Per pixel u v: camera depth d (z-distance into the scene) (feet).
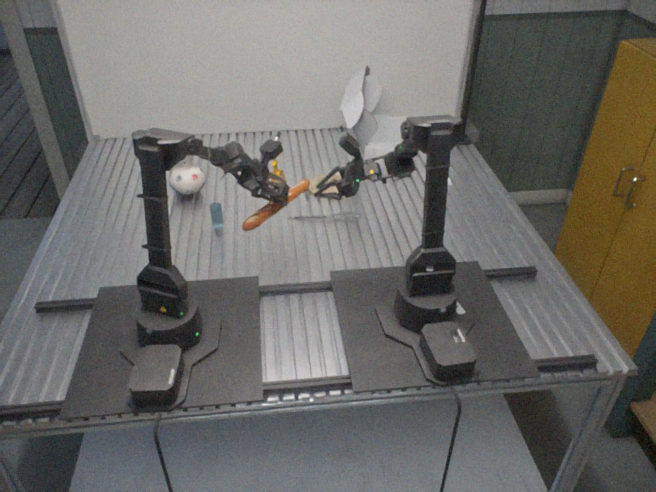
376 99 6.440
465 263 4.701
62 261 4.876
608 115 7.107
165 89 6.519
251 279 4.540
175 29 6.145
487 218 5.397
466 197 5.703
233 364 3.822
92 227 5.359
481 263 4.841
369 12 6.257
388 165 4.549
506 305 4.416
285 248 5.019
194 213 5.550
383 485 5.367
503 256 4.919
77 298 4.528
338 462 5.560
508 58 9.026
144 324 3.749
